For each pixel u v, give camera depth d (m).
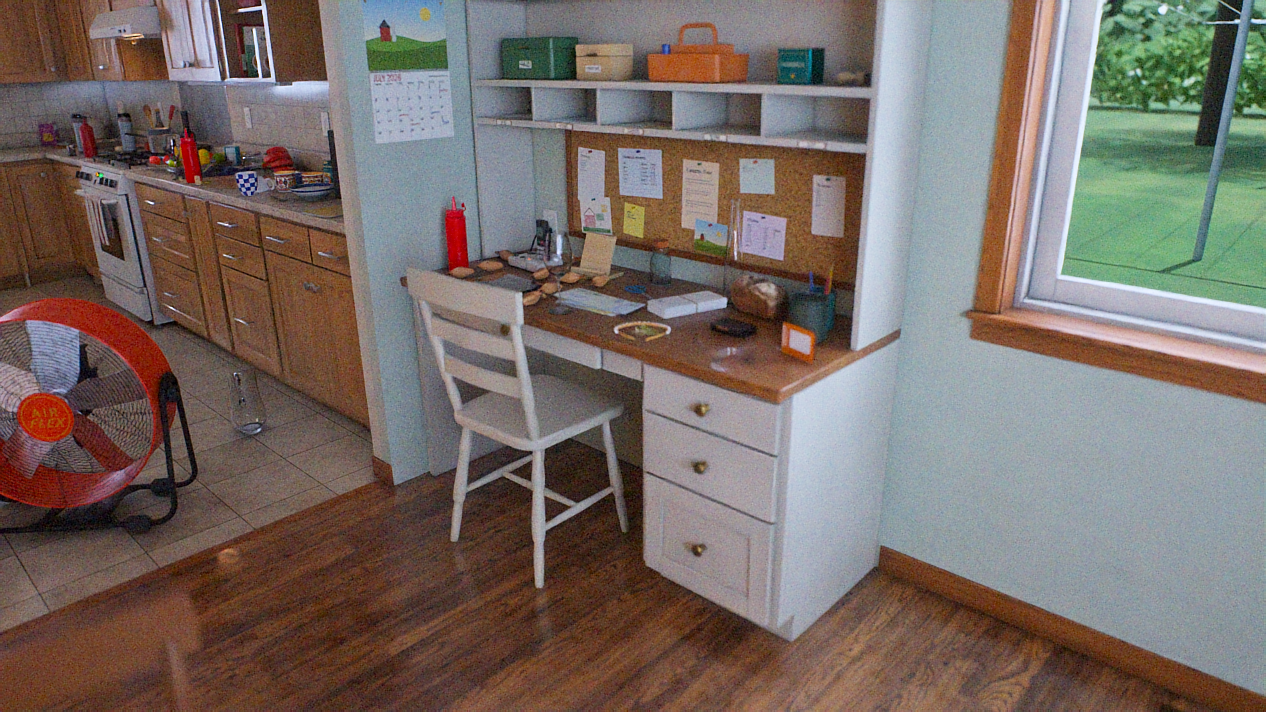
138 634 0.885
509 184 3.001
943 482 2.258
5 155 5.386
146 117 5.720
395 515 2.785
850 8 2.080
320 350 3.329
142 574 2.459
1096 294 1.990
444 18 2.690
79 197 5.278
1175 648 1.940
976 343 2.093
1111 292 1.965
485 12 2.756
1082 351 1.908
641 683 2.029
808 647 2.146
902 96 1.926
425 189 2.794
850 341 2.119
